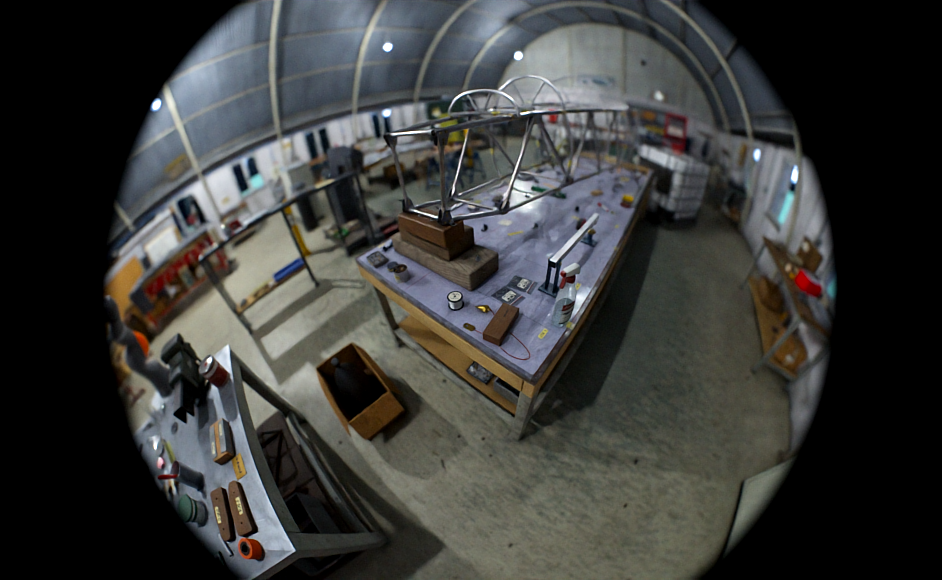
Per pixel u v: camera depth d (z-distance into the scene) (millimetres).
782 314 1249
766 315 1395
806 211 1019
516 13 4788
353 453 1299
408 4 3370
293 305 2440
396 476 1201
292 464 1020
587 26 5305
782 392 955
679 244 2819
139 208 2113
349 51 4062
